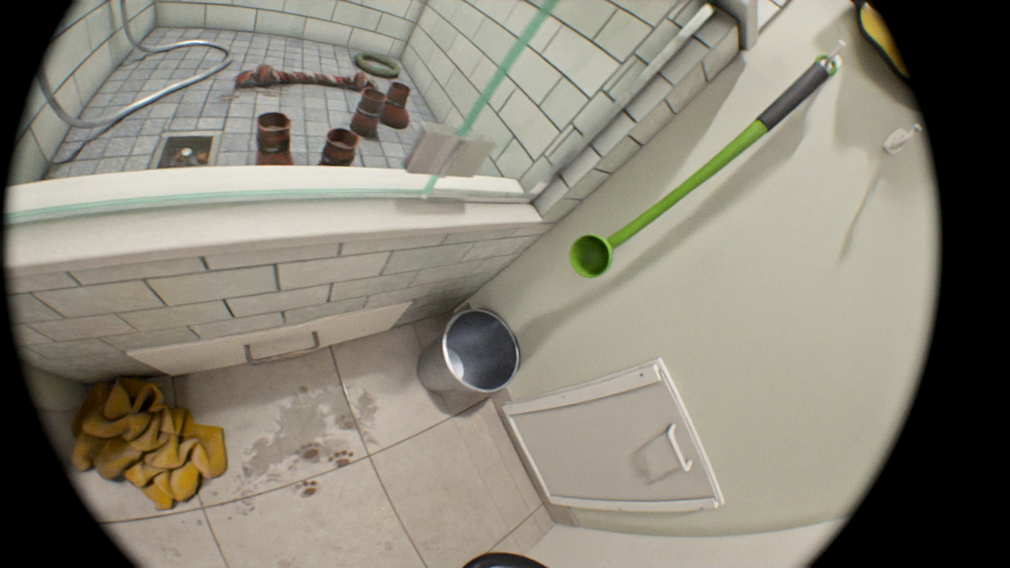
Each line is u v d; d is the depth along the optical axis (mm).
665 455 372
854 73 131
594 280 512
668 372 399
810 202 221
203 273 217
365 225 287
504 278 703
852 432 138
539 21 195
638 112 333
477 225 389
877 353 134
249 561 249
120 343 214
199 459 303
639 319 443
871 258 153
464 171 331
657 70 291
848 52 128
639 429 419
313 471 444
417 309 683
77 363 175
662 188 396
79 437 152
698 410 351
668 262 399
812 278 224
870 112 128
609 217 477
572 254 452
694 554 258
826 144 190
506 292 702
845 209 181
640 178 423
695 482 318
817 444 180
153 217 159
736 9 184
